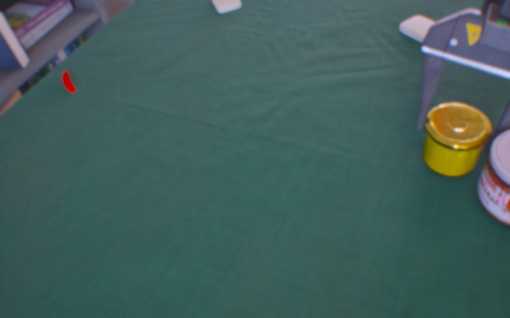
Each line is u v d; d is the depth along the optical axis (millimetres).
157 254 491
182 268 474
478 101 593
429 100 485
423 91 484
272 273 456
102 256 499
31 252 515
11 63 956
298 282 445
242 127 621
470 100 597
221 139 609
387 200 500
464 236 454
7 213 565
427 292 418
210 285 456
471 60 442
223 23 835
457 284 419
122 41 841
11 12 1066
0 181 611
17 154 647
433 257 443
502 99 590
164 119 657
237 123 628
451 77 636
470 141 463
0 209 572
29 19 1020
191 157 592
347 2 829
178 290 456
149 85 724
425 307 408
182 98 687
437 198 493
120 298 458
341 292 431
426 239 459
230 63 736
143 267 481
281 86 674
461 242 450
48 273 491
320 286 439
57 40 1034
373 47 714
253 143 595
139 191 562
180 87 708
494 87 609
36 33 1042
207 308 438
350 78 665
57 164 619
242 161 574
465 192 493
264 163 567
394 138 567
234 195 536
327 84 663
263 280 452
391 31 740
